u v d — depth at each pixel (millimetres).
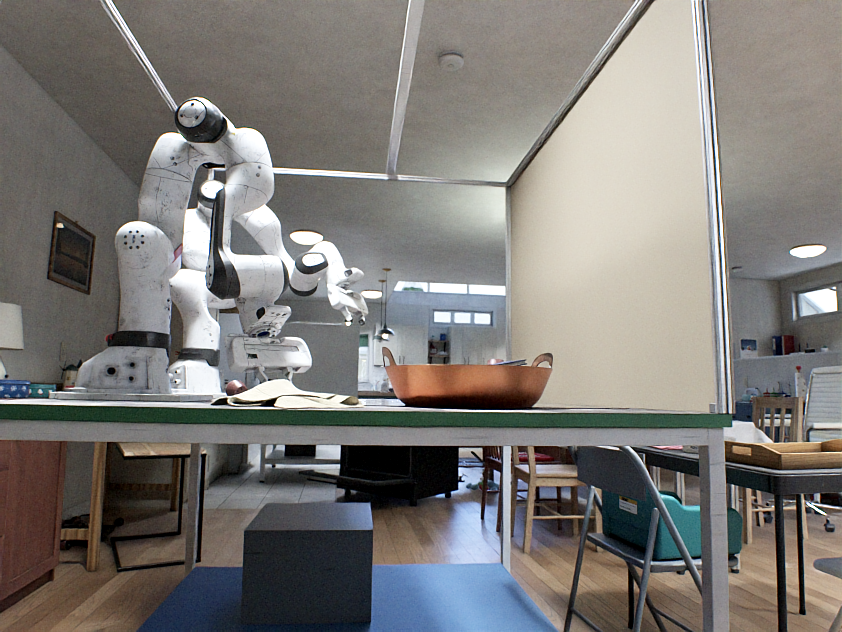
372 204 5032
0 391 2193
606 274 1472
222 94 3164
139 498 4184
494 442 907
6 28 2546
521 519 4070
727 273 983
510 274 2410
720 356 962
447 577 2072
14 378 2930
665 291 1181
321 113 3380
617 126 1427
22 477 2248
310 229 5842
